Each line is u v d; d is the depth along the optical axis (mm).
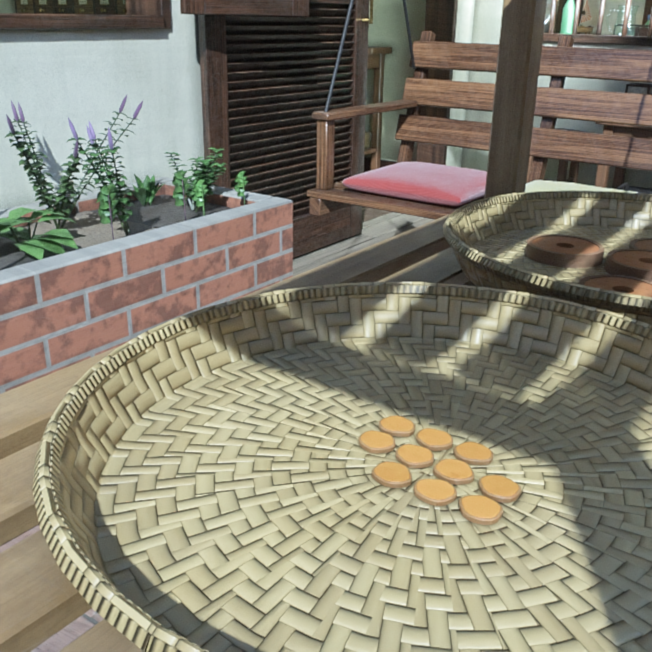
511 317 501
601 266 674
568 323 483
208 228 1947
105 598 233
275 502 338
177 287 1906
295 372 462
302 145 3049
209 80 2528
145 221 2108
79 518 306
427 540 315
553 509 336
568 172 4001
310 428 399
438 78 4008
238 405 421
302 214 3171
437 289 512
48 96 2119
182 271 1907
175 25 2425
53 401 434
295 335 497
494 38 4015
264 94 2794
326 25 2974
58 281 1610
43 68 2086
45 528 268
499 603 281
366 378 456
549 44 3857
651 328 448
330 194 2154
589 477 360
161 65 2418
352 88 3215
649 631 269
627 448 385
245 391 437
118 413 390
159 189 2408
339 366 471
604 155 2146
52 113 2143
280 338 492
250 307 481
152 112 2435
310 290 502
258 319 485
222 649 258
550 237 719
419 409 421
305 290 501
